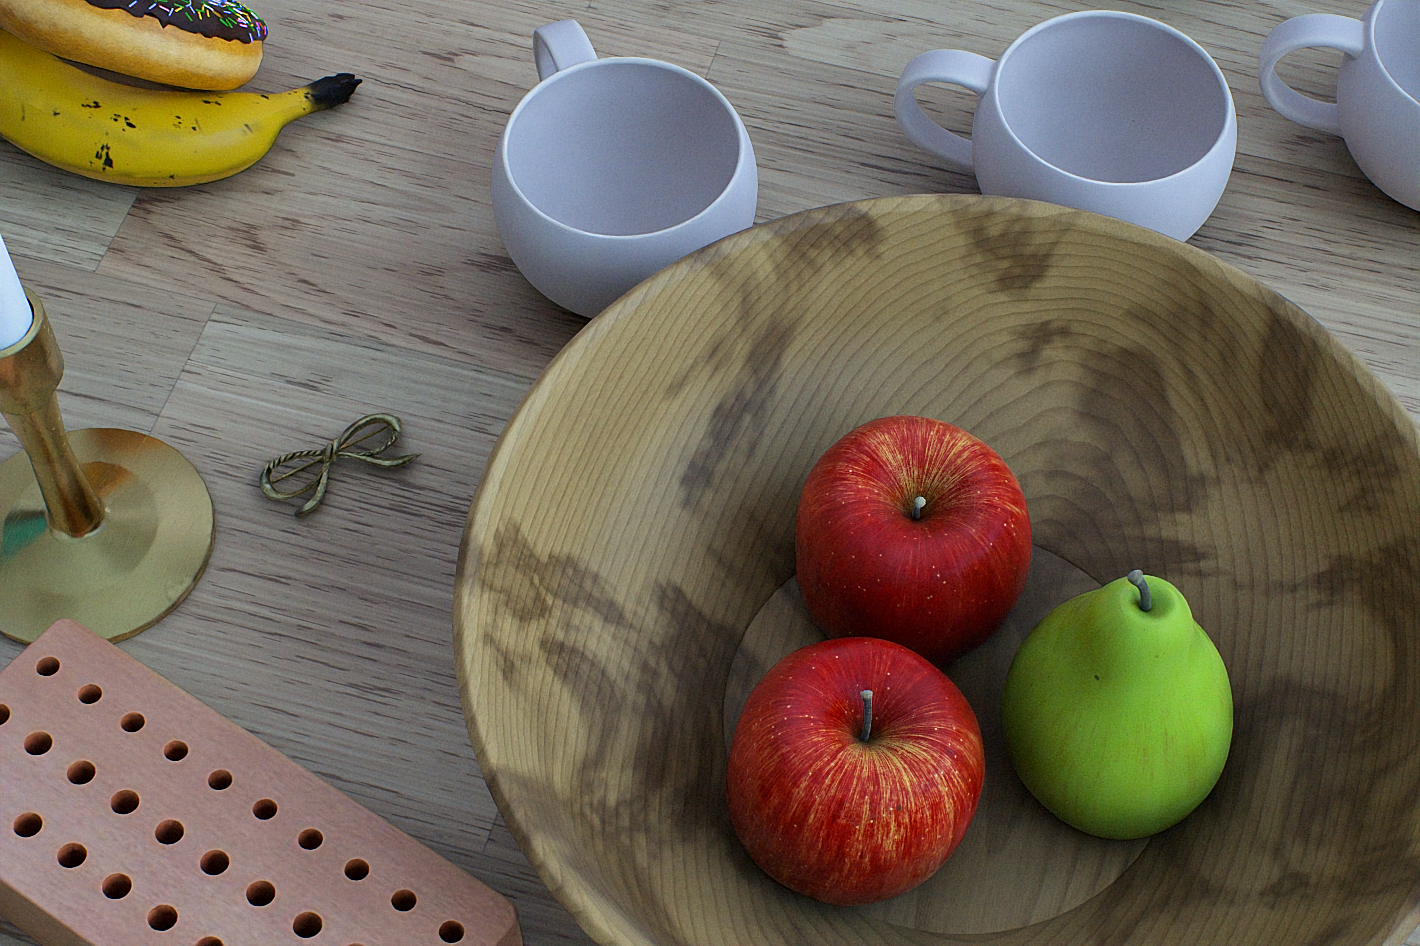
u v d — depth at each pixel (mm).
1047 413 728
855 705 629
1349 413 673
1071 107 820
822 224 700
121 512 727
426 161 825
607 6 868
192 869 626
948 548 653
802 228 699
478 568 631
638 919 615
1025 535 668
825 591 671
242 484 747
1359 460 673
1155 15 867
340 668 710
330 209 812
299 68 850
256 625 718
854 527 657
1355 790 645
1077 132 820
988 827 671
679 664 691
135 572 721
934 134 805
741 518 715
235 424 761
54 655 667
